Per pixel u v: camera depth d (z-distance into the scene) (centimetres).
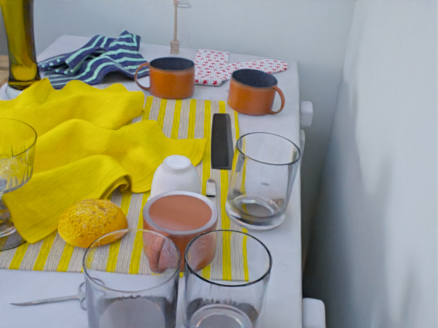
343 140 113.5
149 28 127.8
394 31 79.0
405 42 71.8
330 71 128.1
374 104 86.7
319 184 143.1
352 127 104.5
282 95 94.4
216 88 105.2
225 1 122.9
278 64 117.1
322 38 124.6
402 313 58.5
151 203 62.9
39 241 63.9
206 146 81.9
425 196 55.7
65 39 121.6
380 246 71.6
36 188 67.8
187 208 62.6
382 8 89.8
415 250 56.8
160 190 68.6
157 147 78.8
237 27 125.5
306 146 138.2
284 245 67.0
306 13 122.3
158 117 92.5
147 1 124.8
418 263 55.3
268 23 124.3
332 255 109.3
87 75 103.3
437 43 58.0
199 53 119.2
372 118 86.9
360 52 105.9
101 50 106.8
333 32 123.7
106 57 102.0
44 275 59.7
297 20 123.2
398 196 65.9
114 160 73.2
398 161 67.9
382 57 85.0
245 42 127.0
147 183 74.2
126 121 83.6
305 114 106.2
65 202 68.9
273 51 127.3
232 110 96.9
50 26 130.2
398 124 70.1
